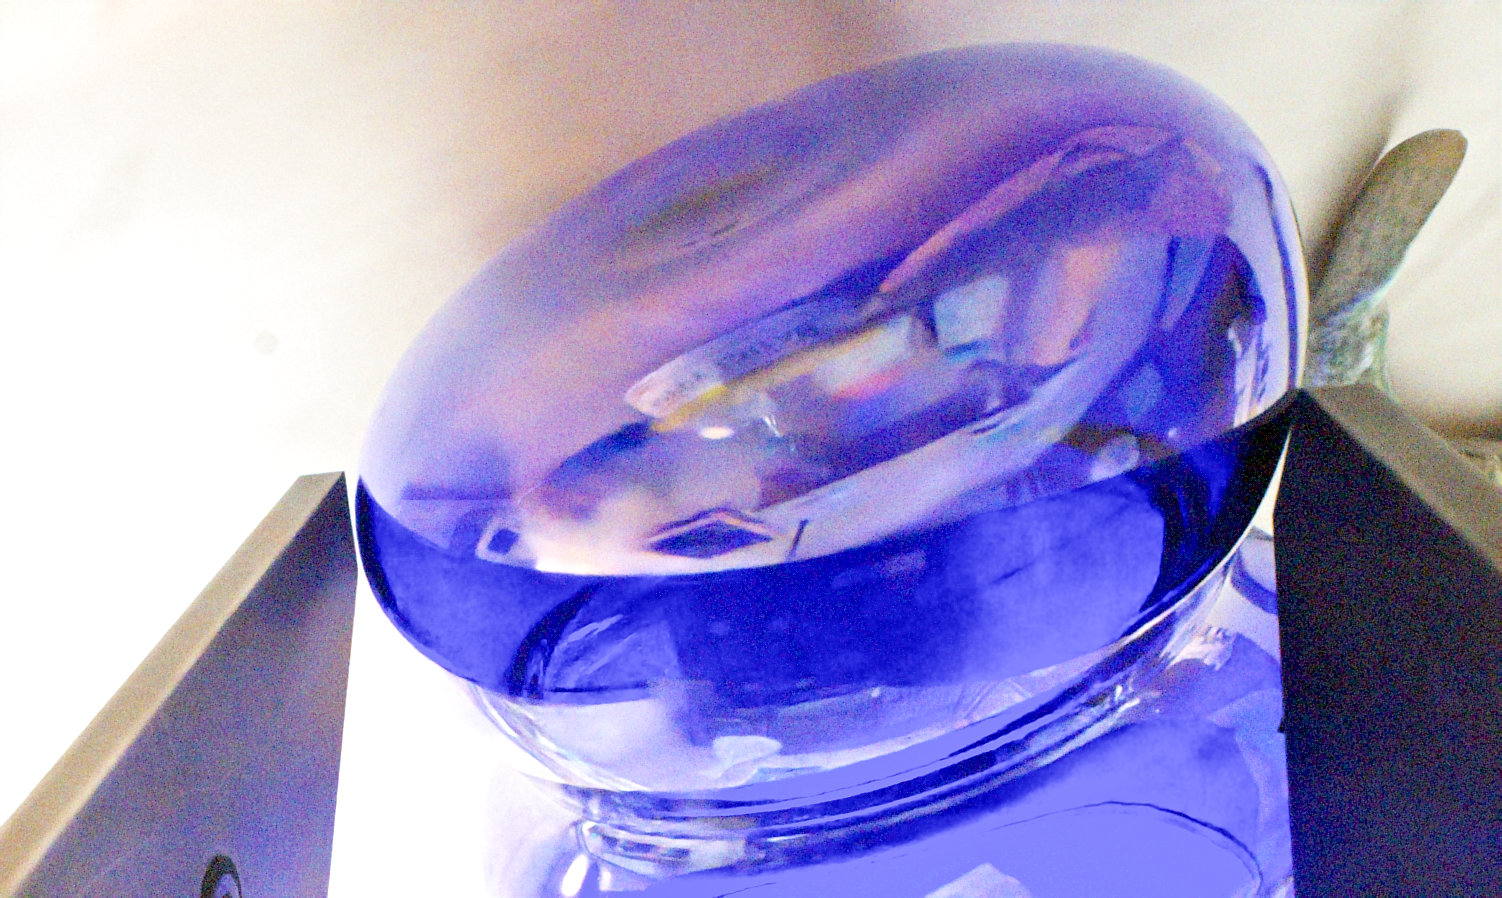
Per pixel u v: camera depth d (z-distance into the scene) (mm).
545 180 145
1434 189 140
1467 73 142
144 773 90
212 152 141
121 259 148
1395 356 163
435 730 194
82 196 144
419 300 153
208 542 172
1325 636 98
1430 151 141
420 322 154
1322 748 99
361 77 137
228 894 103
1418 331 161
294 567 117
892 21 136
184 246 147
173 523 170
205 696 99
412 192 145
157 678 96
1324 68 141
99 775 84
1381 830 89
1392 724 88
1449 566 81
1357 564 93
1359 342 151
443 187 145
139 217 145
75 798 82
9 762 194
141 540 171
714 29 136
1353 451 94
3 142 140
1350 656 94
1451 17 139
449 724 193
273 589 112
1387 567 89
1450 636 80
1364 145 147
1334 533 97
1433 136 141
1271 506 176
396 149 142
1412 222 142
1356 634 93
